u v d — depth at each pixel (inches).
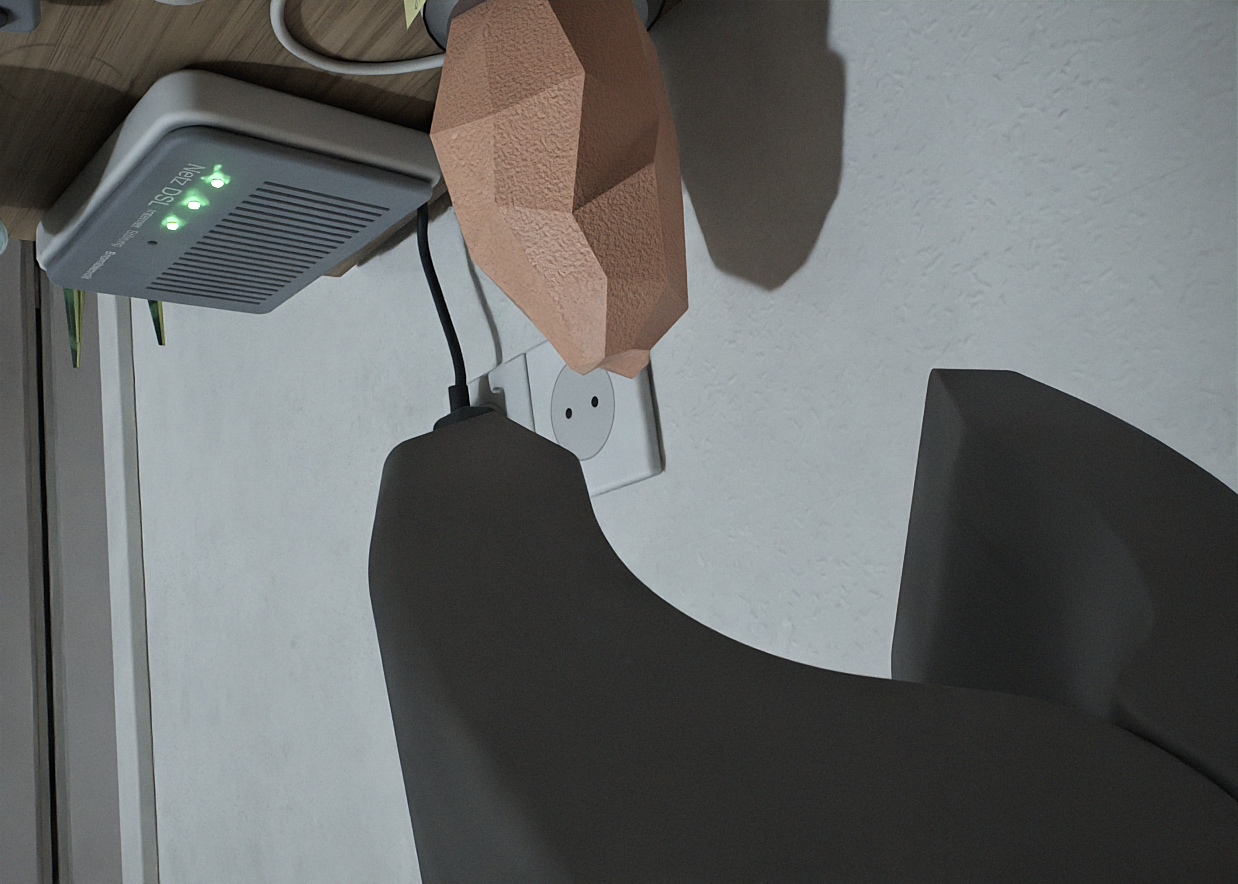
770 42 18.12
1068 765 3.46
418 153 21.25
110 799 74.59
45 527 83.15
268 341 33.77
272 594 33.02
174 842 39.00
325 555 30.33
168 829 39.52
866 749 3.53
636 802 3.38
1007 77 14.80
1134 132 13.46
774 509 17.78
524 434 5.75
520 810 3.37
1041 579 5.21
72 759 73.79
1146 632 4.13
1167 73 13.17
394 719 4.60
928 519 6.51
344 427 29.65
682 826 3.30
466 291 25.11
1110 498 4.72
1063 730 3.58
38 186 22.05
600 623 4.07
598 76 15.07
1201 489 4.78
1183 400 12.93
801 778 3.44
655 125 15.68
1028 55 14.57
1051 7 14.34
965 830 3.27
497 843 3.46
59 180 21.93
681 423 19.51
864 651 16.34
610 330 15.19
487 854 3.61
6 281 79.42
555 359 21.83
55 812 78.92
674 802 3.37
